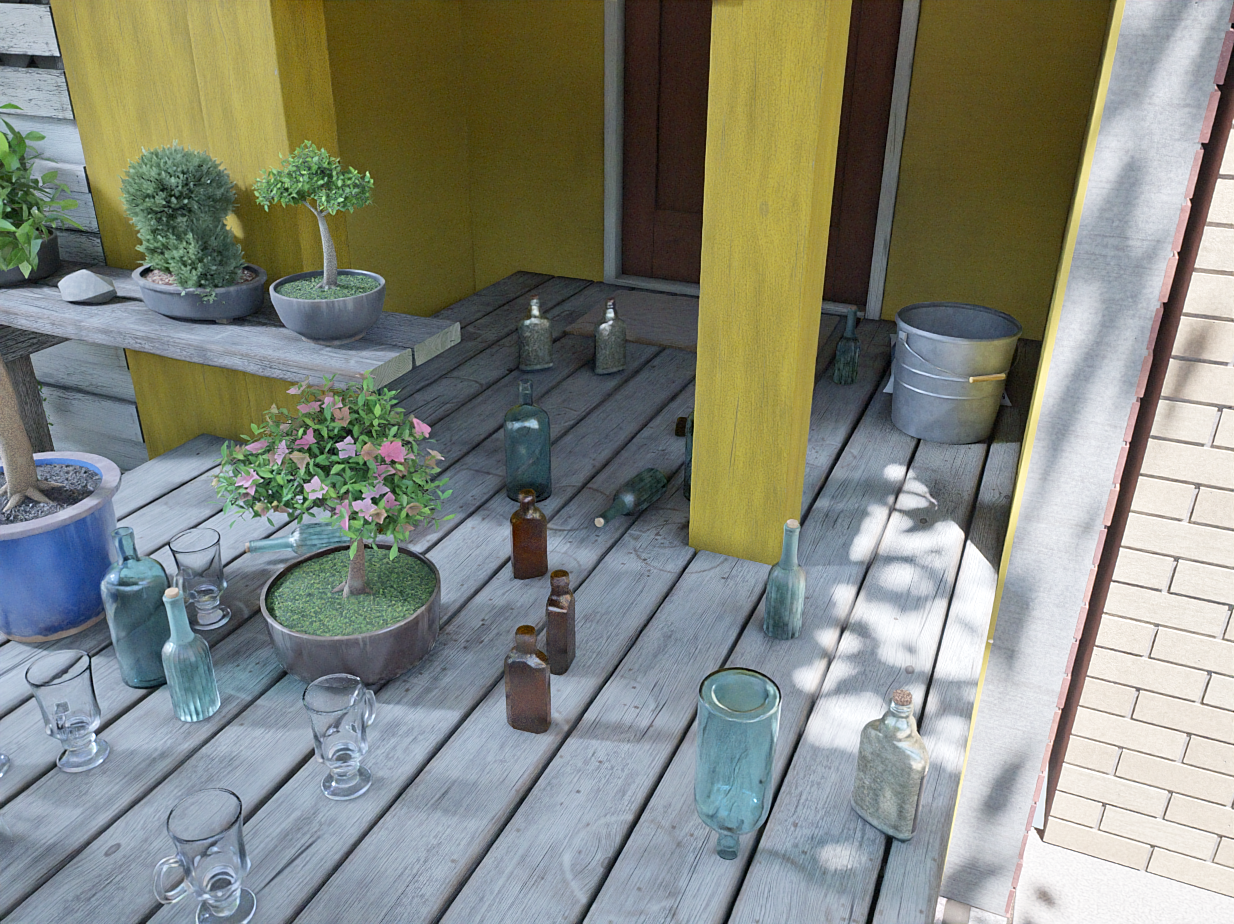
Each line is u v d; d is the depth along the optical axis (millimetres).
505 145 3279
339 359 1665
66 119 2065
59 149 2106
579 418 2348
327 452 1401
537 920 1121
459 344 2782
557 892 1155
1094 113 1425
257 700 1449
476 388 2500
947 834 1238
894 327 2951
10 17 1990
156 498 1983
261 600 1477
